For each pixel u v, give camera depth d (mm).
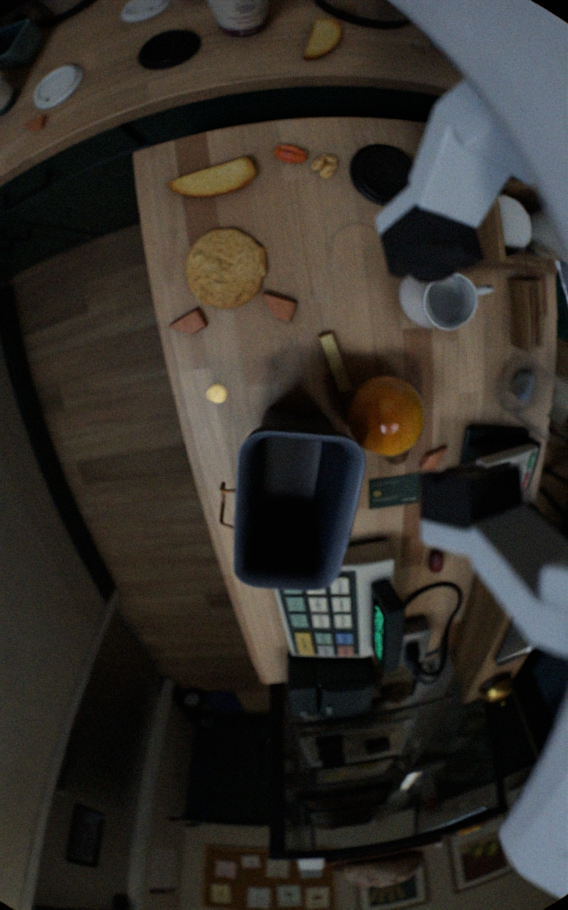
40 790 736
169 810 1575
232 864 1314
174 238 391
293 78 287
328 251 402
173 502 1648
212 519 573
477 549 57
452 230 59
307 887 1094
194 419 500
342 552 427
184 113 372
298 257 406
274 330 448
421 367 467
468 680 637
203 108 369
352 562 554
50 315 1251
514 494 63
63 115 277
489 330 440
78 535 1634
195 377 473
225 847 1460
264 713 2614
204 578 1860
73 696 1236
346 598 575
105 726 1468
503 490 62
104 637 1767
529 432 508
